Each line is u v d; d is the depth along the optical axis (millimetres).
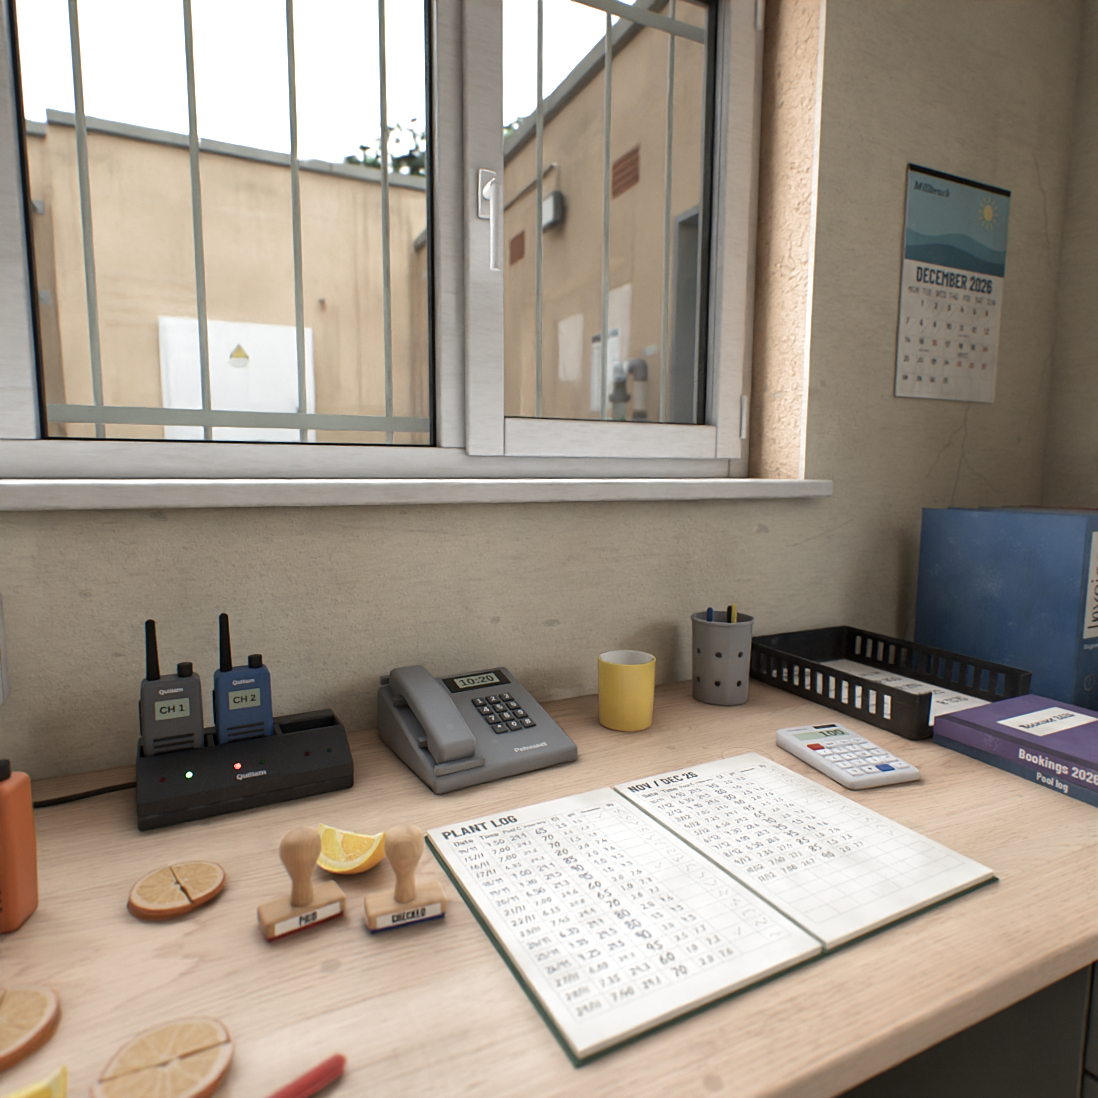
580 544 1097
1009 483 1547
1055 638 1139
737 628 1061
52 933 546
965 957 526
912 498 1416
